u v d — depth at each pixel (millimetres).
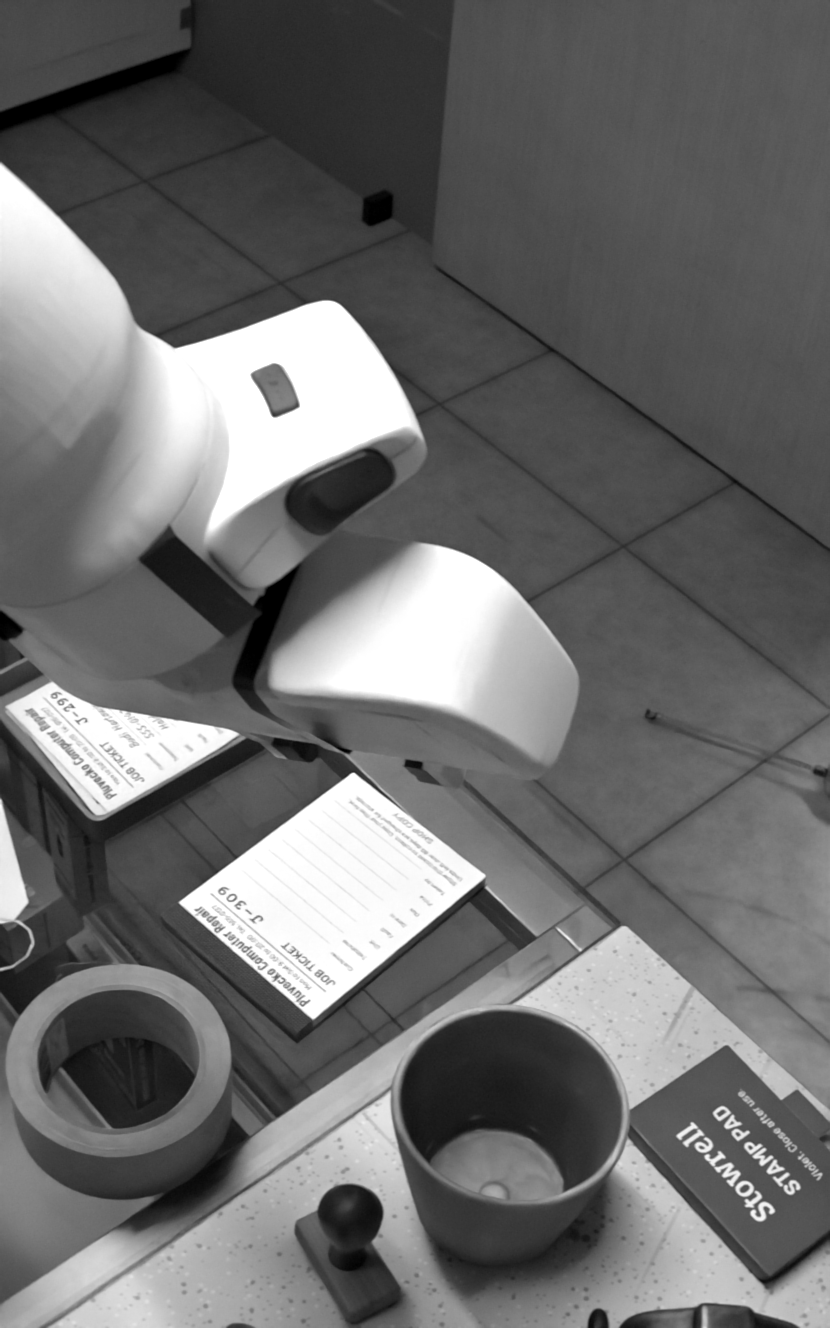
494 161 2792
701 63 2371
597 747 2335
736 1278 865
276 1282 846
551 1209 788
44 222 437
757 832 2258
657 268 2625
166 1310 831
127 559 482
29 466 445
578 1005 969
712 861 2221
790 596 2559
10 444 438
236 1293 840
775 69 2279
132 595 492
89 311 445
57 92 3304
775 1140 903
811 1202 880
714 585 2562
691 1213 888
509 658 540
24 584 485
